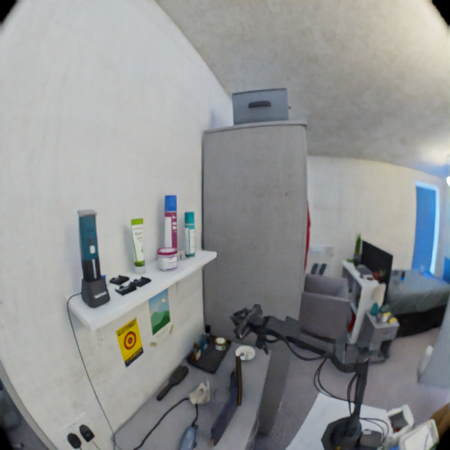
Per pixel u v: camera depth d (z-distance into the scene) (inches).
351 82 33.79
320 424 17.99
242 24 24.67
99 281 12.57
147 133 22.86
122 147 18.98
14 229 6.99
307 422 19.30
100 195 16.66
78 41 8.94
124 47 15.36
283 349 34.49
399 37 10.43
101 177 16.56
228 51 33.11
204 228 39.38
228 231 37.30
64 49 7.77
